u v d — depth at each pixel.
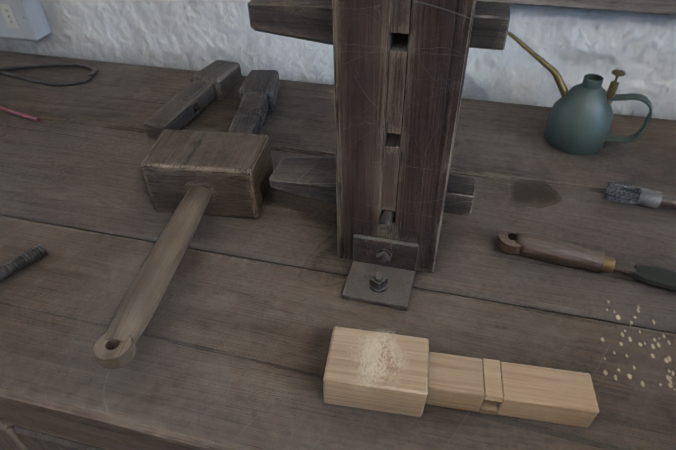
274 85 0.869
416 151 0.487
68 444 0.552
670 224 0.646
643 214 0.661
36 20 1.003
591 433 0.443
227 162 0.626
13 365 0.502
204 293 0.569
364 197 0.537
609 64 0.826
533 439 0.440
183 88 0.943
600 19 0.787
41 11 1.011
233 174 0.617
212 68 0.914
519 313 0.543
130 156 0.776
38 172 0.747
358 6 0.413
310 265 0.603
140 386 0.483
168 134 0.677
